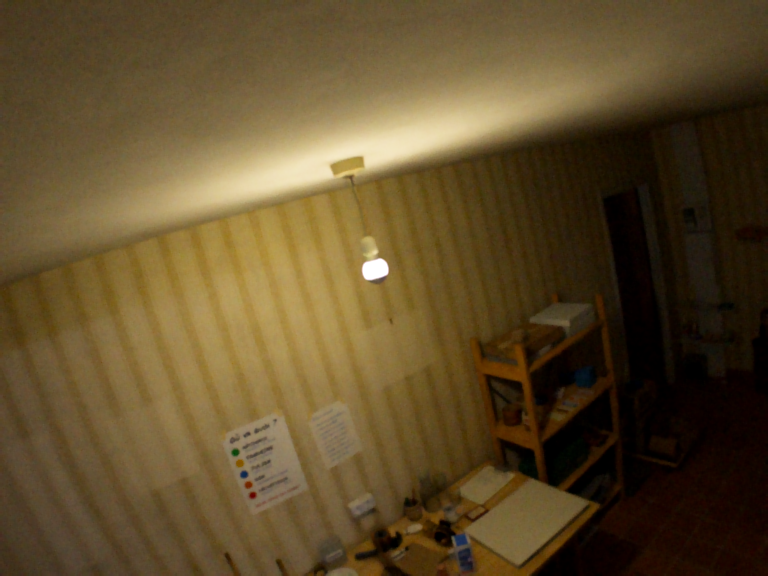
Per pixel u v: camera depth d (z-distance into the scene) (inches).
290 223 77.60
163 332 66.00
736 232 133.56
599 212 128.53
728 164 129.53
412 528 83.25
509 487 89.22
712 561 78.93
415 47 15.60
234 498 71.16
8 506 51.17
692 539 87.03
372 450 86.06
